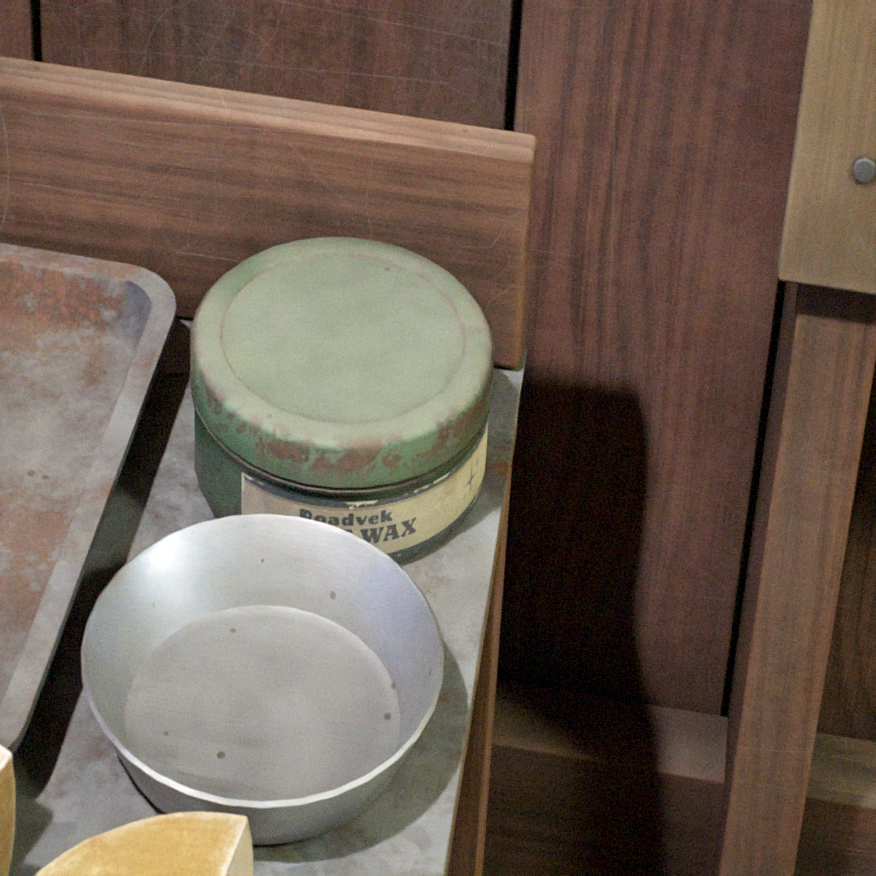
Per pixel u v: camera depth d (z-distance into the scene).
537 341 1.170
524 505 1.219
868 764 1.239
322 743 0.871
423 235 1.017
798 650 1.120
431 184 1.005
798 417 1.058
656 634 1.246
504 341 1.037
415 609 0.889
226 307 0.970
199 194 1.025
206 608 0.914
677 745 1.241
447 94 1.111
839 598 1.217
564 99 1.104
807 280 1.010
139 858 0.754
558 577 1.238
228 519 0.914
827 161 0.981
